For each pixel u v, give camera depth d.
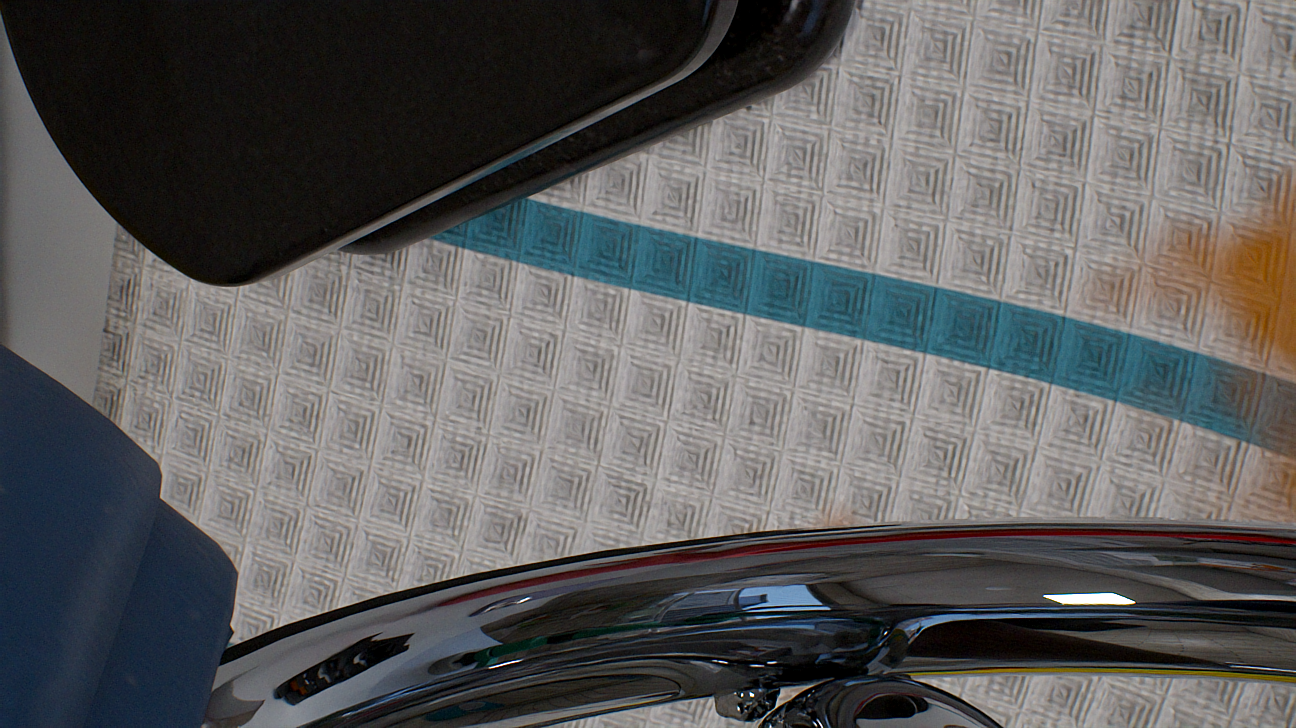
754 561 0.118
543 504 0.350
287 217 0.321
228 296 0.367
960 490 0.326
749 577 0.118
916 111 0.322
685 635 0.117
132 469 0.083
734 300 0.336
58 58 0.332
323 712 0.105
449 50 0.307
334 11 0.311
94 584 0.078
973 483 0.325
